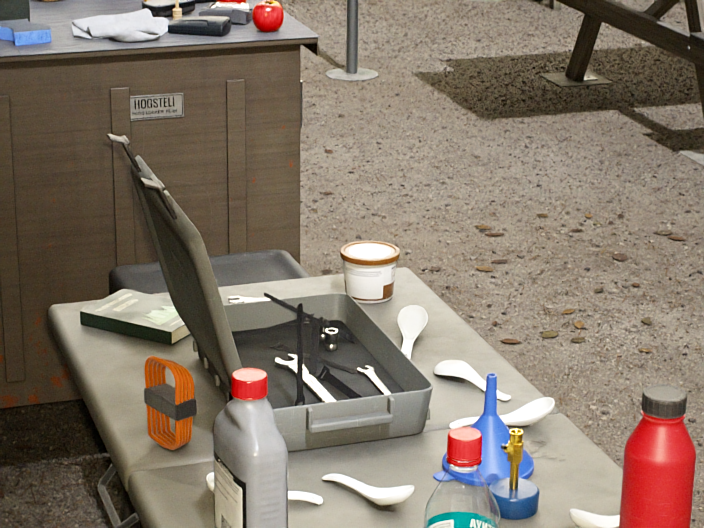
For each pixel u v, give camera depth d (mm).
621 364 4427
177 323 2581
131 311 2624
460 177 5929
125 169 3565
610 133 6474
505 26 8212
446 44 7839
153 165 3587
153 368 2236
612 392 4263
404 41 7887
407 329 2609
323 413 2219
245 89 3597
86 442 3967
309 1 8709
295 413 2205
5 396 3649
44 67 3448
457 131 6461
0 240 3529
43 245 3567
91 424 4057
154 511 2080
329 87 7077
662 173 6001
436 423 2320
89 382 2435
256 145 3646
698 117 6703
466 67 7428
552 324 4678
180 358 2515
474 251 5222
